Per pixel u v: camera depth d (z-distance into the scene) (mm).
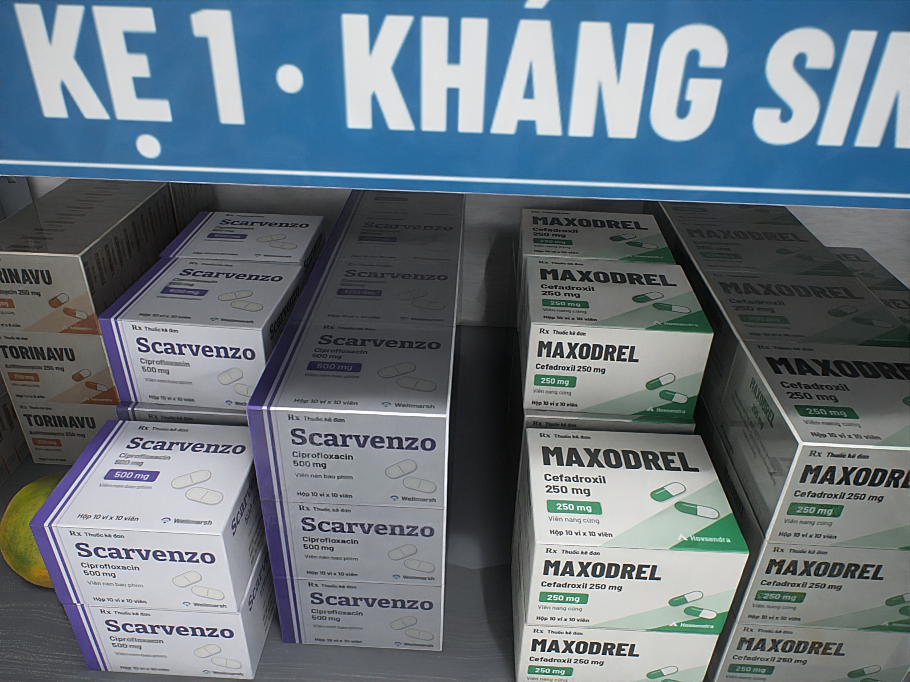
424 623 415
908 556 347
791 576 358
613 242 506
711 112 212
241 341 407
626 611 366
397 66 209
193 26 206
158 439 408
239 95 216
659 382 418
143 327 408
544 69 208
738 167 220
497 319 783
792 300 434
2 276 476
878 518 335
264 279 455
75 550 359
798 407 338
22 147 227
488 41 205
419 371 367
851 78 205
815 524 339
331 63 210
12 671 411
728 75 206
